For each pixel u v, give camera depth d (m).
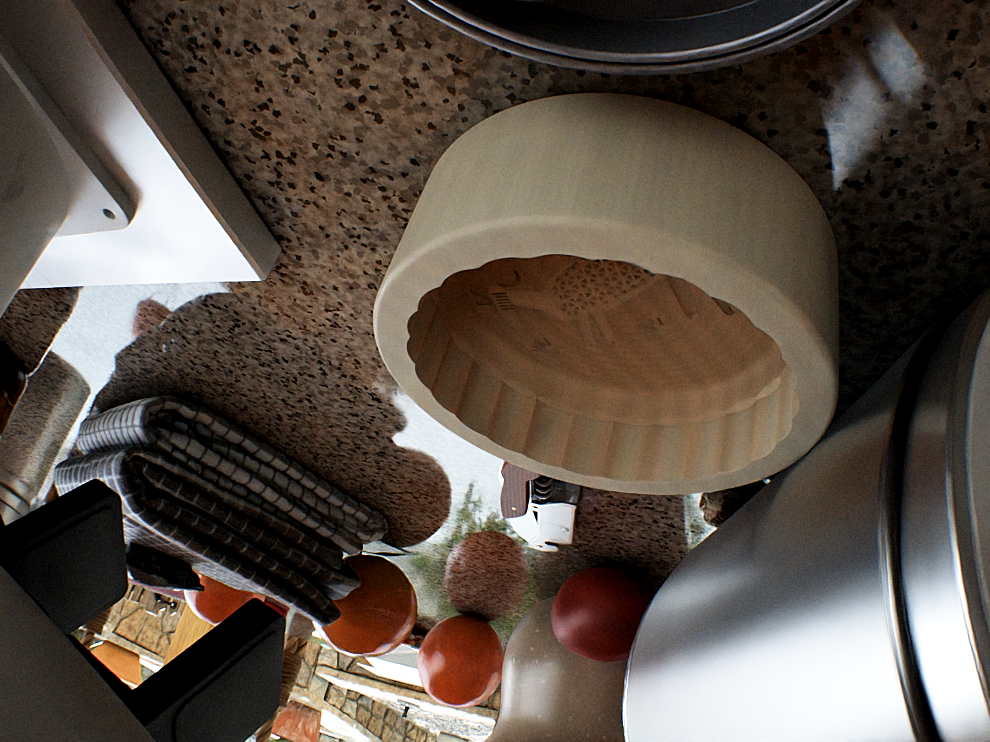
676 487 0.236
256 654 0.079
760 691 0.164
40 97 0.197
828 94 0.155
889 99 0.150
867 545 0.131
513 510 0.371
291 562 0.429
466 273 0.228
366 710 4.193
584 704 0.441
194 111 0.216
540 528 0.388
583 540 0.420
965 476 0.114
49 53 0.185
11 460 0.720
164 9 0.184
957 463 0.115
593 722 0.437
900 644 0.115
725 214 0.155
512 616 0.608
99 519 0.089
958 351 0.129
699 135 0.165
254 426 0.413
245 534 0.412
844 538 0.141
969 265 0.181
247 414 0.402
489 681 0.599
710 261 0.149
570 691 0.445
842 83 0.151
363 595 0.487
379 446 0.386
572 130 0.168
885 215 0.178
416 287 0.185
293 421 0.391
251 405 0.390
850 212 0.181
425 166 0.213
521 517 0.385
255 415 0.400
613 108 0.170
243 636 0.077
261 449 0.424
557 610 0.424
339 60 0.188
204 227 0.238
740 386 0.231
